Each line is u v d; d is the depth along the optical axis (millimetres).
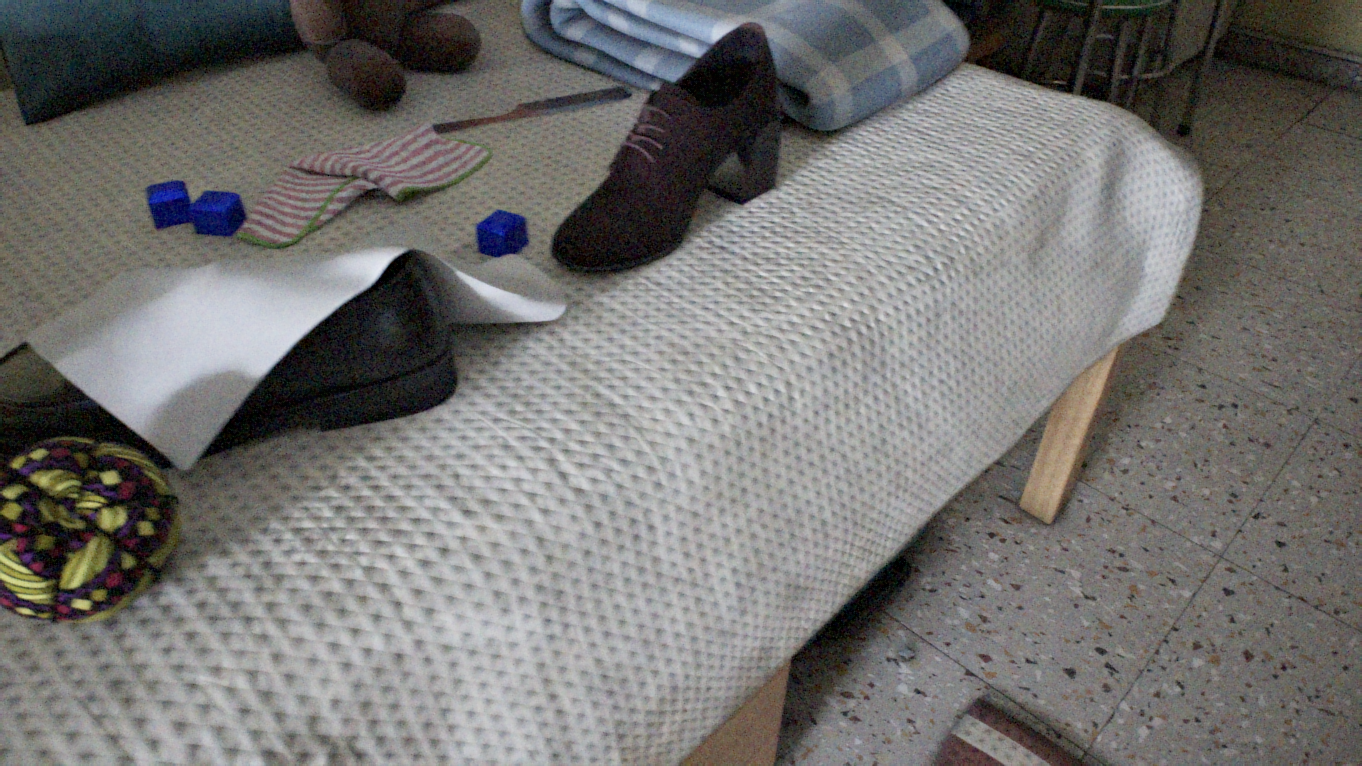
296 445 571
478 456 565
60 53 895
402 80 919
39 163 847
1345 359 1653
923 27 989
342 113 938
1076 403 1224
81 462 454
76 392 533
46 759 415
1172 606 1237
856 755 1070
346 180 799
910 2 998
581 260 698
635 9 950
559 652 561
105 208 787
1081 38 1698
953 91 1004
